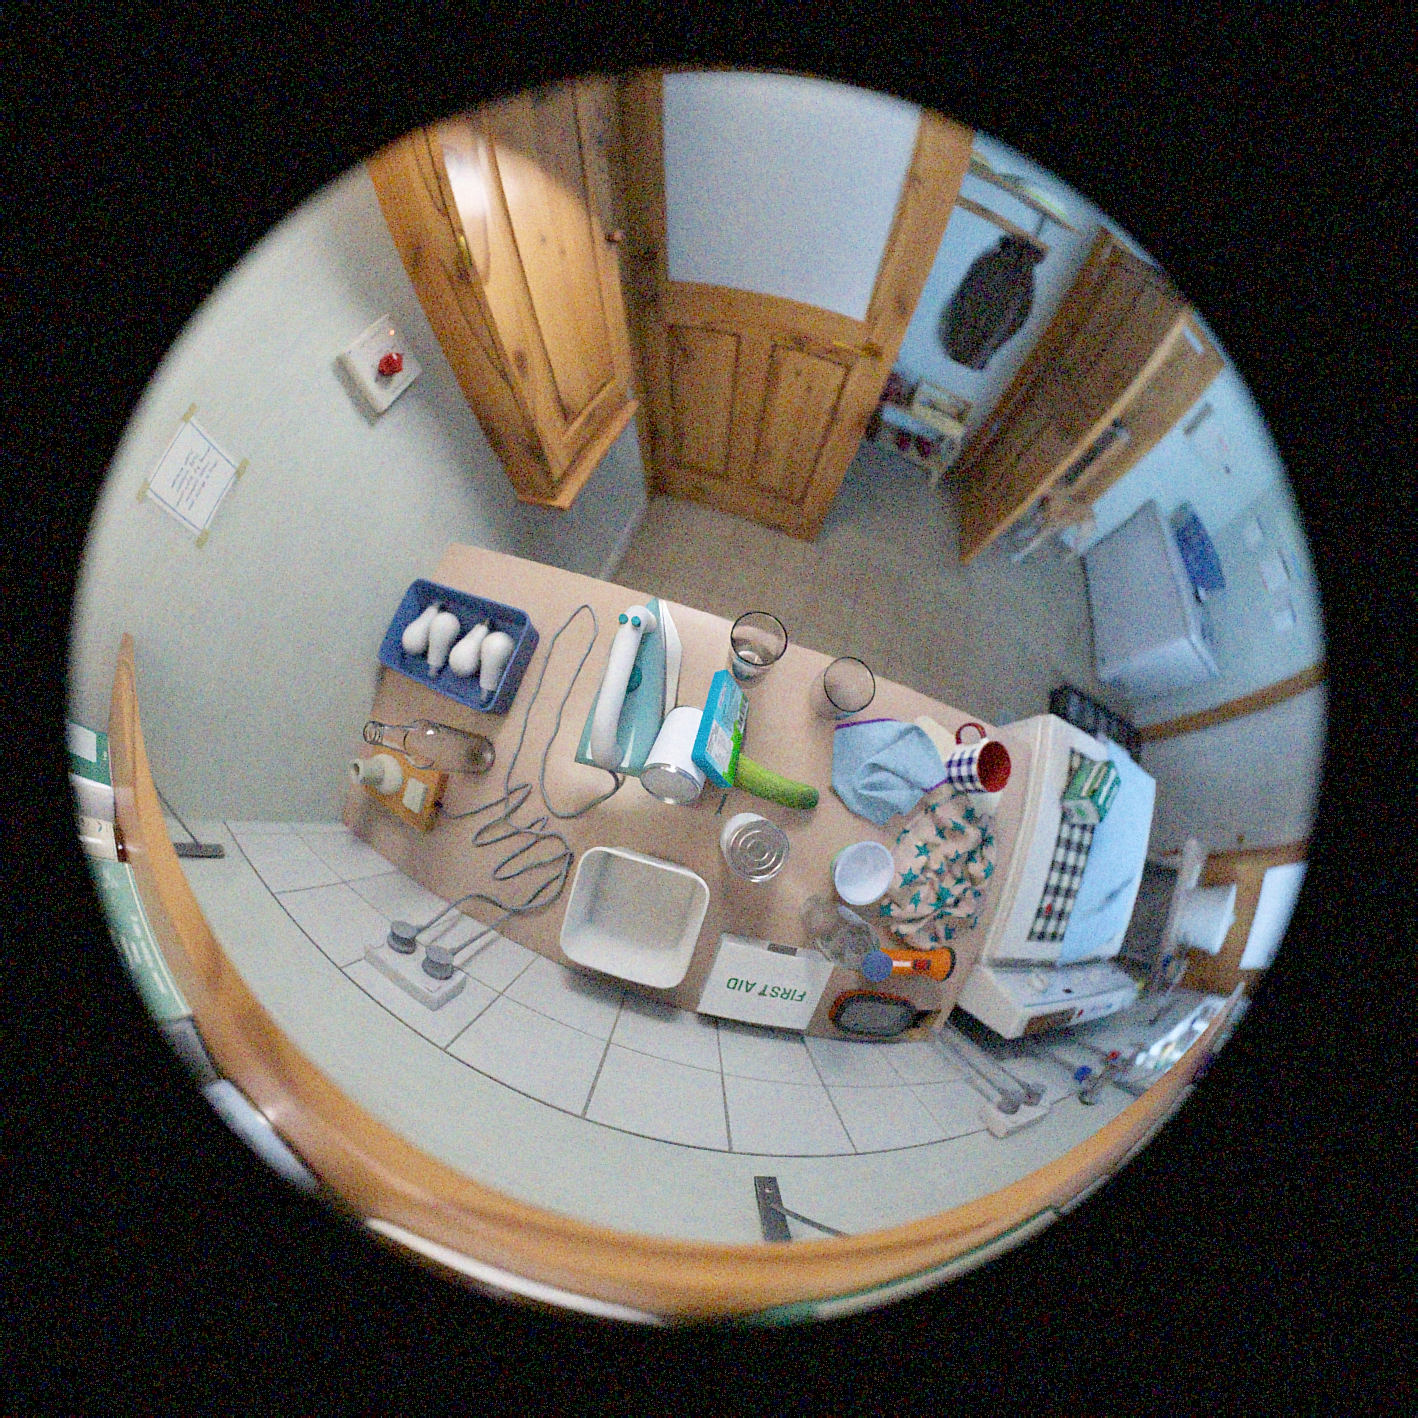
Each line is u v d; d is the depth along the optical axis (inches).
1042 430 38.89
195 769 8.21
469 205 5.34
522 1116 7.60
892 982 20.13
